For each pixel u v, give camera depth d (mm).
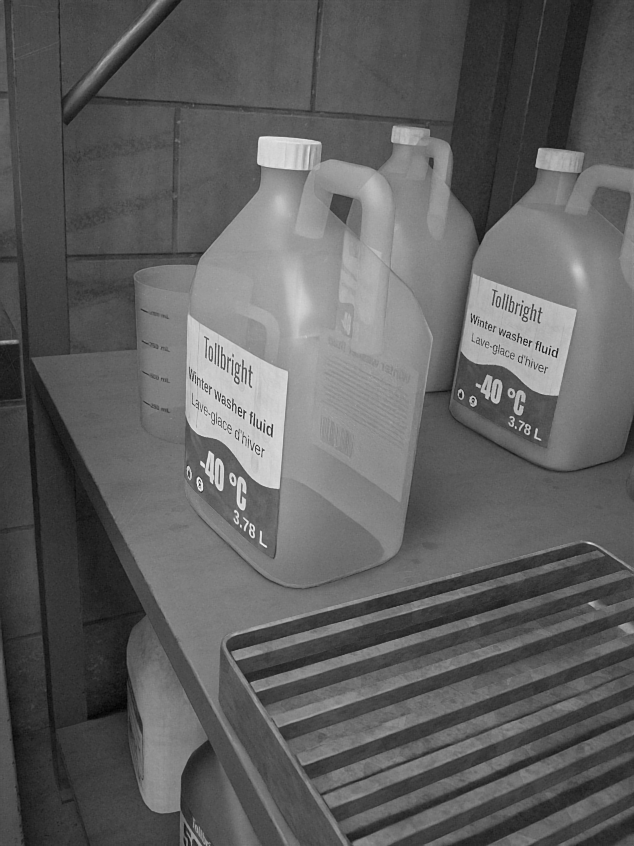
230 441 561
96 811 1051
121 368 932
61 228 900
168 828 1037
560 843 345
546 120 1152
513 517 681
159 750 1003
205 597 541
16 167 864
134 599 1333
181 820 914
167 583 552
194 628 510
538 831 337
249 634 445
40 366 915
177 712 989
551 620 545
